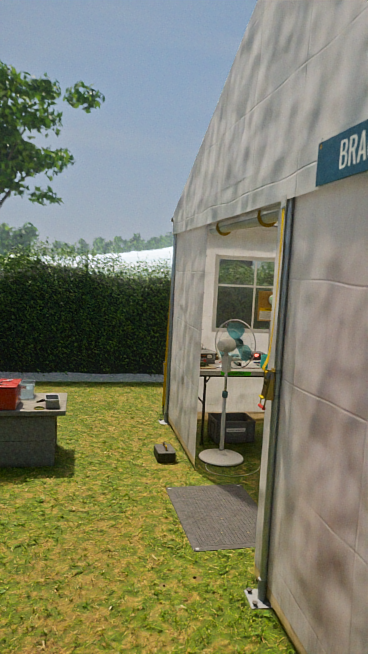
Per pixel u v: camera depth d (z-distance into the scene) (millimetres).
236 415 5317
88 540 3144
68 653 2241
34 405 4298
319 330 2148
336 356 2004
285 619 2412
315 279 2203
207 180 3974
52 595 2617
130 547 3089
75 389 6861
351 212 1927
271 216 2764
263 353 5473
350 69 1892
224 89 3559
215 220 3697
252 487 4013
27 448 4191
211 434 5148
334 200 2050
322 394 2104
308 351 2243
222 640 2364
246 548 3146
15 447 4171
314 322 2198
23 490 3780
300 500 2278
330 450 2028
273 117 2635
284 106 2499
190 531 3303
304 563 2225
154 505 3644
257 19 2922
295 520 2324
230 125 3384
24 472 4096
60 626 2401
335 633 1958
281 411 2514
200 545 3142
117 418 5619
